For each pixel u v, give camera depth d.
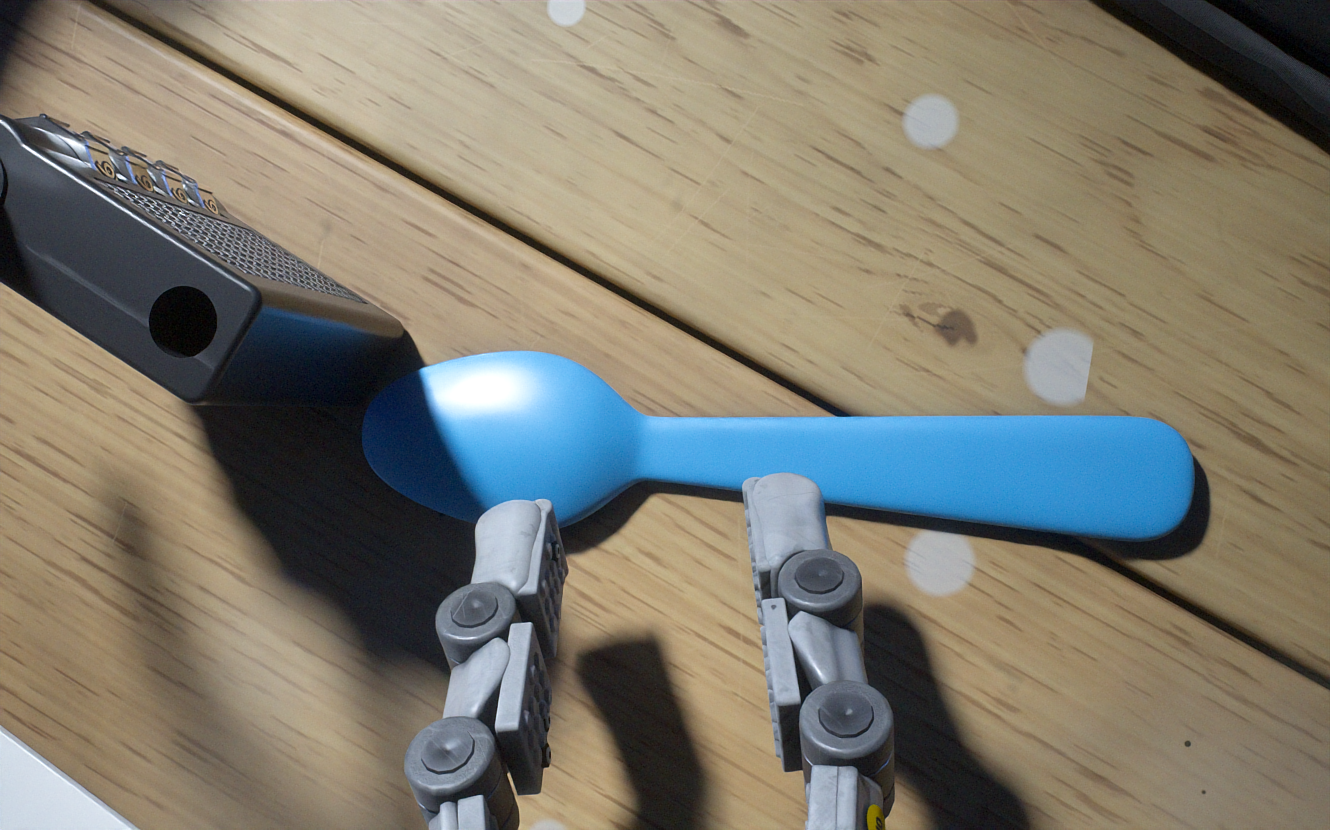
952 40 0.225
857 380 0.226
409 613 0.234
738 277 0.228
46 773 0.239
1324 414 0.217
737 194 0.229
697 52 0.230
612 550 0.230
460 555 0.233
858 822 0.151
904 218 0.225
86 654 0.241
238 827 0.237
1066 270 0.222
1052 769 0.221
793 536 0.189
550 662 0.231
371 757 0.235
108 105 0.242
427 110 0.235
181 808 0.239
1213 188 0.220
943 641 0.224
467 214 0.235
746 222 0.228
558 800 0.231
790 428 0.223
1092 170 0.222
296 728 0.235
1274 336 0.218
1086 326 0.222
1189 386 0.220
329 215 0.237
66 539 0.242
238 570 0.237
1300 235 0.218
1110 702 0.221
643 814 0.229
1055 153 0.223
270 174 0.238
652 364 0.230
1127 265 0.221
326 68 0.237
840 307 0.226
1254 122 0.219
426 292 0.235
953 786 0.223
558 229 0.232
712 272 0.229
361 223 0.236
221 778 0.238
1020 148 0.223
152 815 0.239
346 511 0.236
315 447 0.237
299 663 0.237
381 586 0.234
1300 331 0.218
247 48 0.239
